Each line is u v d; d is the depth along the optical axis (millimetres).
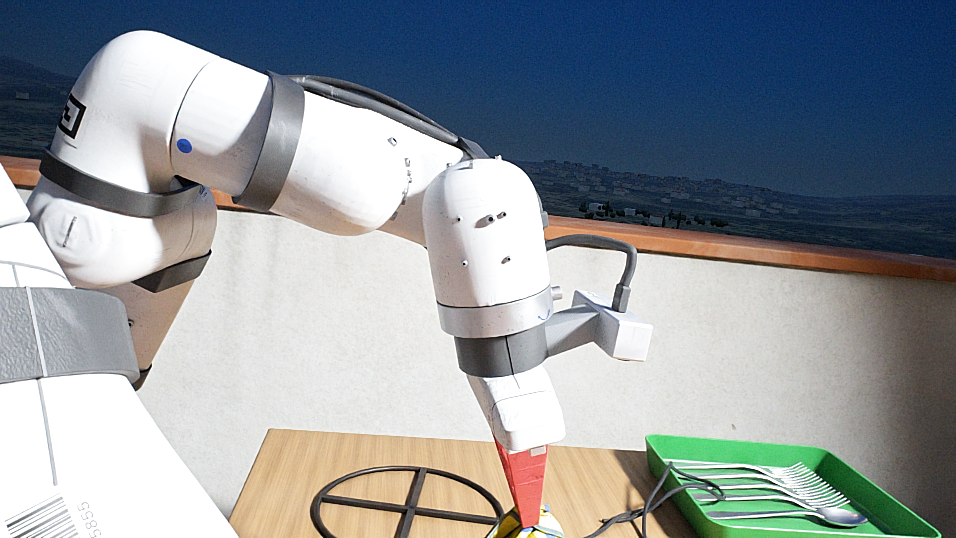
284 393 1178
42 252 145
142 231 424
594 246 1203
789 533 733
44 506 124
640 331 446
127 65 401
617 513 807
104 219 412
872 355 1306
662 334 1246
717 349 1264
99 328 146
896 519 826
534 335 454
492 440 1239
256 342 1158
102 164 412
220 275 1132
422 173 498
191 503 157
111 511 134
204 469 1182
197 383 1157
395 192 427
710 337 1259
